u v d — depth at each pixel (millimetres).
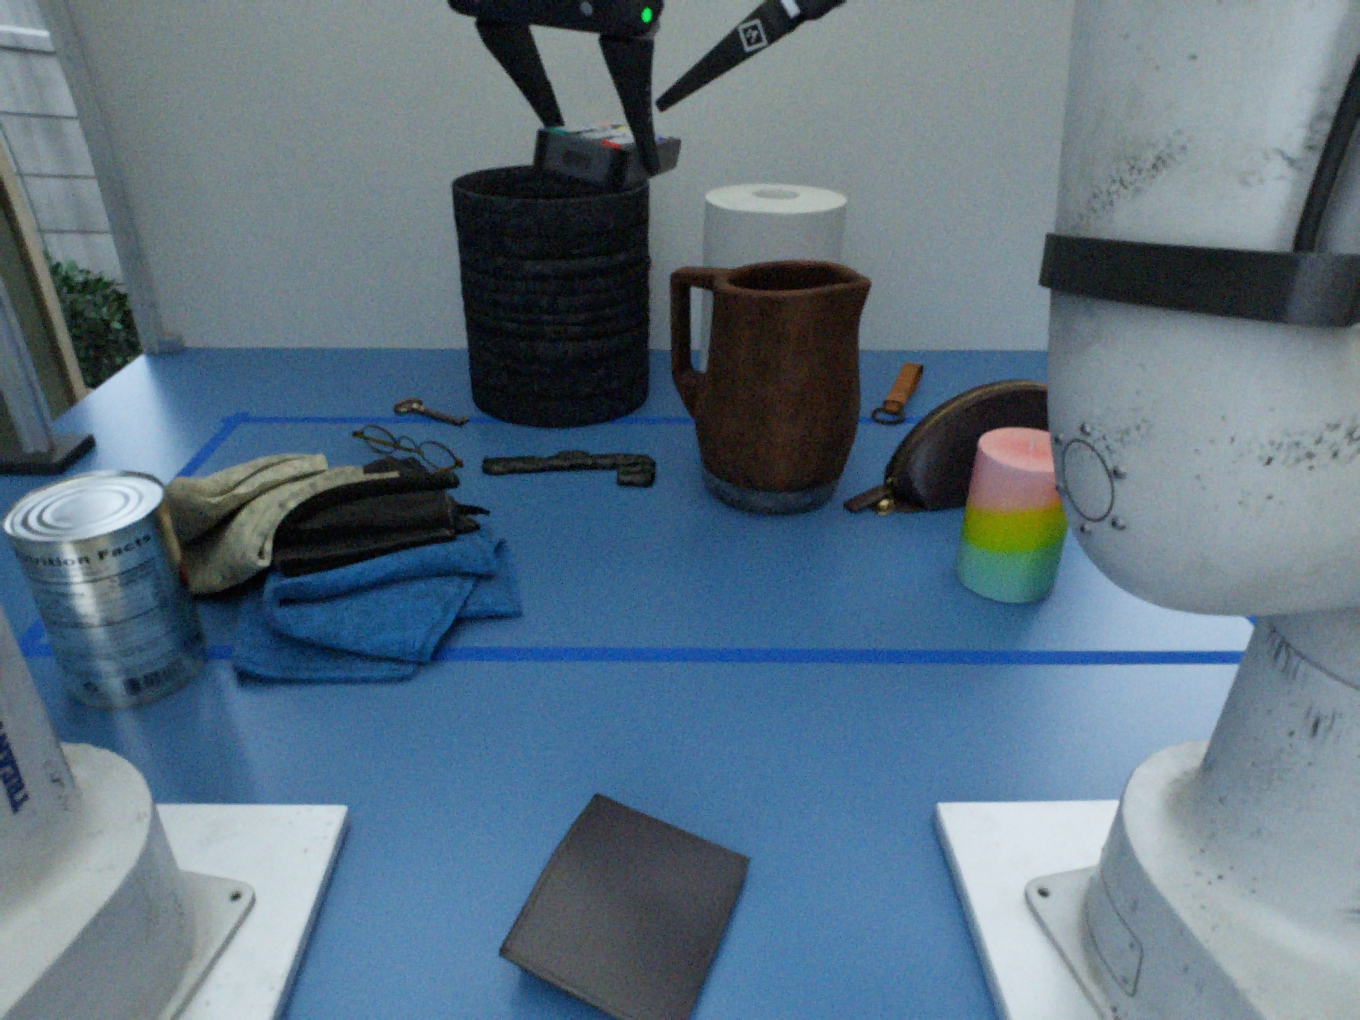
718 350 700
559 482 782
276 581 587
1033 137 964
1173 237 199
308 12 897
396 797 479
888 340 1068
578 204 784
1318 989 301
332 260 1014
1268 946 312
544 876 403
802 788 487
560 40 914
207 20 899
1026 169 980
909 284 1037
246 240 1002
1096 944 373
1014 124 958
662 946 390
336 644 561
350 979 390
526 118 948
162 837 364
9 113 3362
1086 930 385
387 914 418
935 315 1055
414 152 962
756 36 463
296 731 520
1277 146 182
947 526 725
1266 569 216
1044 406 745
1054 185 988
